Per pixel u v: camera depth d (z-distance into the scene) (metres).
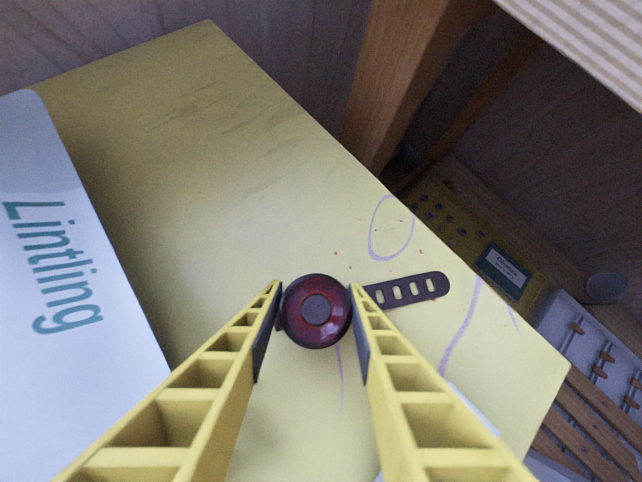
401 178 0.958
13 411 0.061
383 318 0.081
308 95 0.341
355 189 0.148
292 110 0.160
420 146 0.893
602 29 0.068
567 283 0.682
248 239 0.129
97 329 0.079
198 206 0.130
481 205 0.723
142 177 0.131
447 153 0.767
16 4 0.125
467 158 0.790
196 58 0.161
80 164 0.128
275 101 0.160
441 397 0.050
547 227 0.745
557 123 0.570
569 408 0.546
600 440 0.534
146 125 0.141
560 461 0.509
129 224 0.122
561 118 0.560
